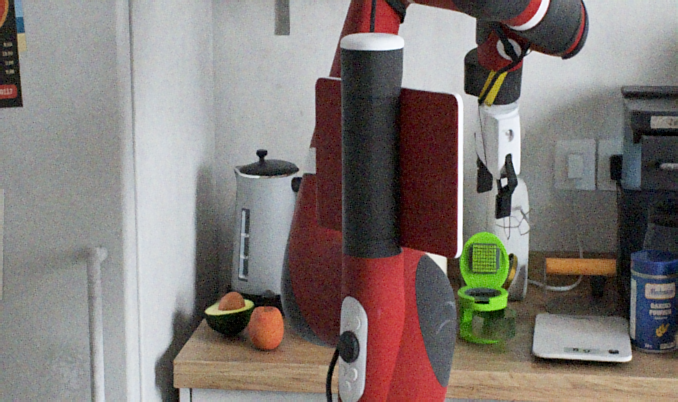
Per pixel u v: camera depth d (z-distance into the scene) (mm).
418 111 1626
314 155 1876
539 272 2727
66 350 2182
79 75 2114
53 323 2179
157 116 2310
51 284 2170
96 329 2107
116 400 2183
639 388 2179
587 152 2690
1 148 2148
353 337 1660
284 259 1864
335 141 1735
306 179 1876
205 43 2670
